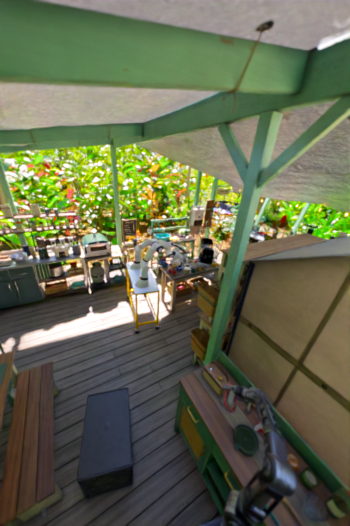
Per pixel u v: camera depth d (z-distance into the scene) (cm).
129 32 53.6
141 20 53.7
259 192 123.4
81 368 253.8
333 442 125.2
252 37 69.3
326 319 115.4
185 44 61.0
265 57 75.4
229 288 155.6
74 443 185.3
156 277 474.6
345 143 148.0
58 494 149.3
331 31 70.3
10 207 322.0
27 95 88.7
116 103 122.0
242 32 65.1
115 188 389.1
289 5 54.6
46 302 370.0
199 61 65.0
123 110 140.7
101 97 103.7
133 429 197.4
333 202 373.3
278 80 82.5
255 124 160.7
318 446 134.4
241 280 170.1
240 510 75.1
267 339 155.2
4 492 127.1
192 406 149.1
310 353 127.4
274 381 157.2
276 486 67.4
